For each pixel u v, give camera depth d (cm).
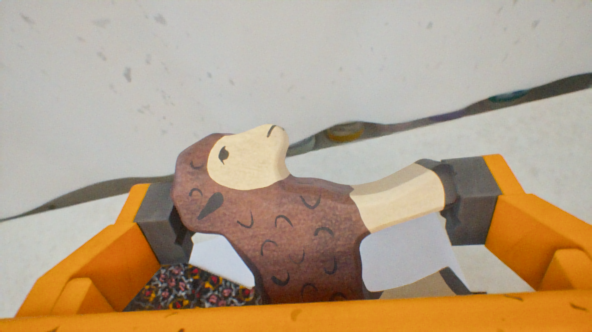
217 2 21.1
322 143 81.1
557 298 6.2
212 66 25.9
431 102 33.1
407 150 34.0
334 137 78.9
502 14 25.4
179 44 24.5
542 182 31.1
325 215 9.5
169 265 32.3
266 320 6.5
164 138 31.8
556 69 33.1
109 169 35.4
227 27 22.7
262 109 30.2
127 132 29.6
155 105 28.6
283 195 9.7
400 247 30.6
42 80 24.0
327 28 25.5
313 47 26.5
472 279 28.9
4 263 35.1
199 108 30.8
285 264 9.7
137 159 33.4
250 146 10.0
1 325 7.1
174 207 10.4
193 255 32.8
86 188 62.5
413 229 31.0
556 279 7.5
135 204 10.5
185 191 9.8
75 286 8.5
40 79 24.0
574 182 30.7
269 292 9.8
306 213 9.5
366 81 30.7
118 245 9.6
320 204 9.5
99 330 6.7
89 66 23.5
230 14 21.9
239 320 6.6
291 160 35.2
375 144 34.6
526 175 31.5
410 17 24.4
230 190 9.7
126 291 10.2
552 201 30.4
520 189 9.1
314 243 9.6
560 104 33.7
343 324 6.2
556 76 34.1
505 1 24.4
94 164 34.3
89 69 23.7
